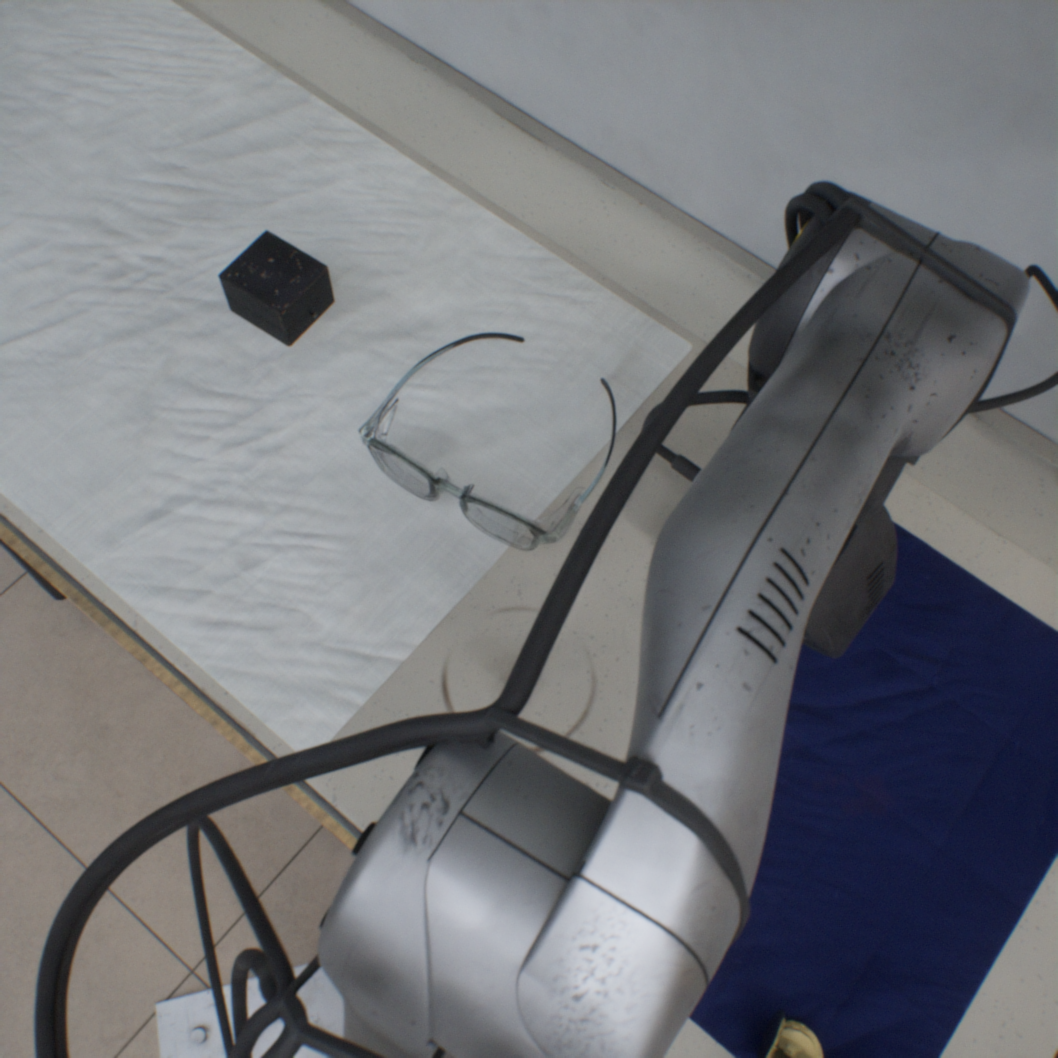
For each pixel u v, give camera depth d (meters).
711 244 0.703
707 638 0.222
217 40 0.893
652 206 0.715
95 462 0.712
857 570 0.570
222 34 0.896
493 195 0.819
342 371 0.752
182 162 0.832
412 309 0.779
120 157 0.832
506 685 0.237
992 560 0.709
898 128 0.562
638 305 0.790
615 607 0.683
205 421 0.730
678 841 0.211
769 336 0.341
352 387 0.746
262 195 0.821
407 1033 0.226
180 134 0.845
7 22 0.892
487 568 0.690
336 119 0.859
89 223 0.802
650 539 0.706
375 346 0.763
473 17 0.715
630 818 0.212
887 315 0.312
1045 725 0.659
